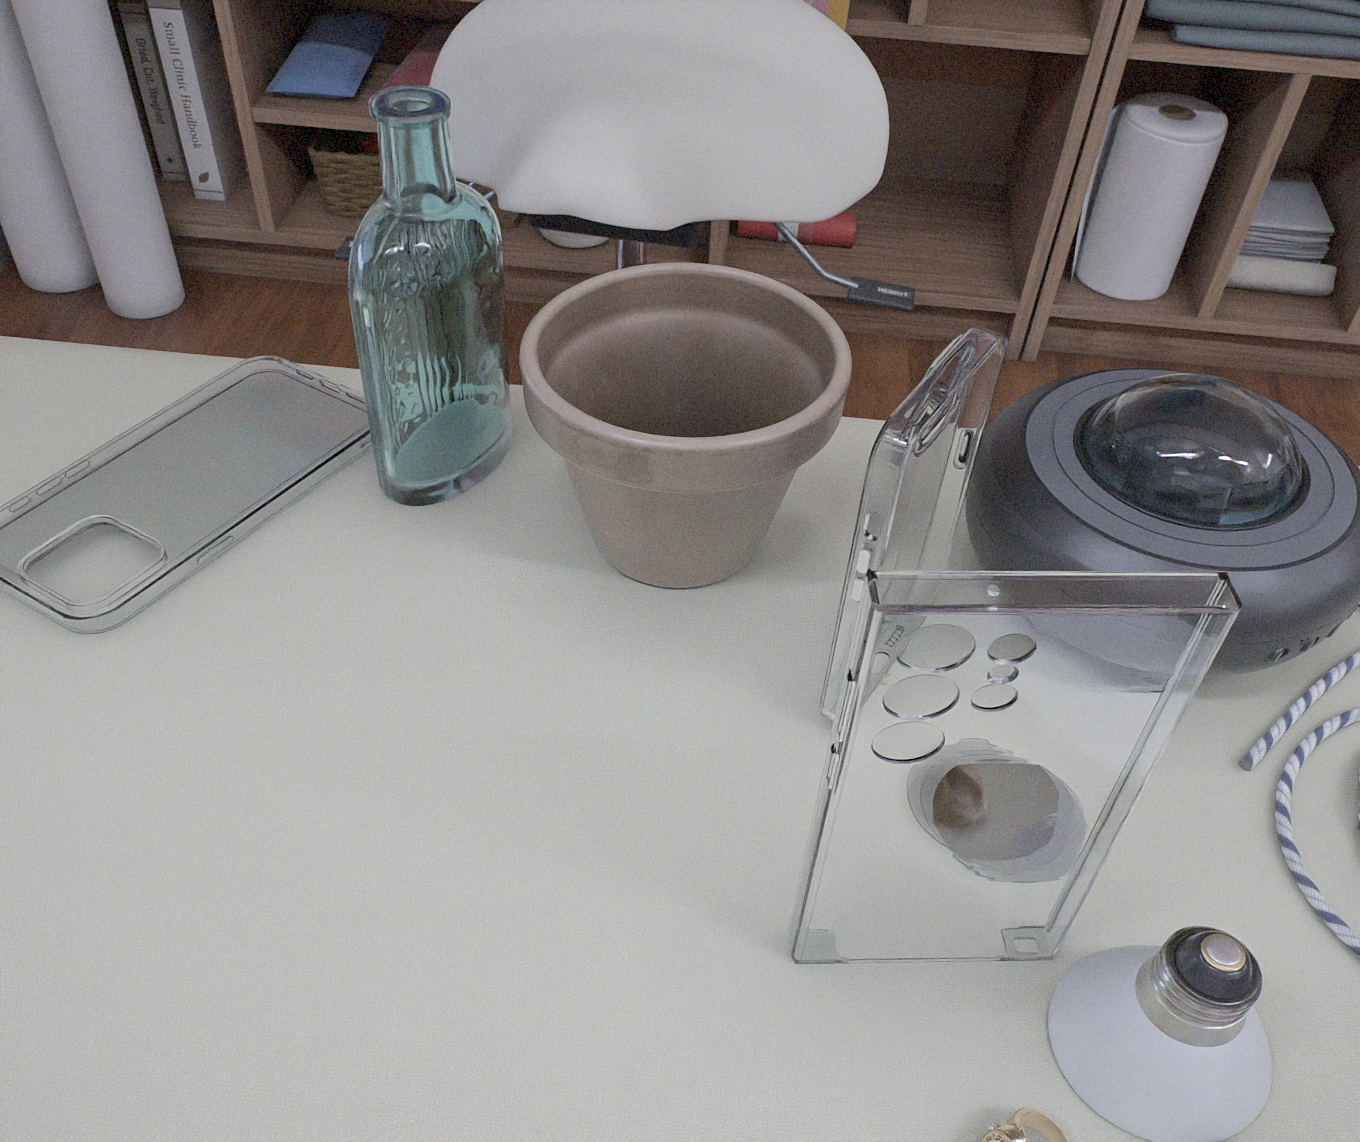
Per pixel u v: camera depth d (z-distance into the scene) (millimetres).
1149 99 1620
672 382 529
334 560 520
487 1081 373
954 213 1867
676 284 507
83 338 1708
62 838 423
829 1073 380
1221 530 452
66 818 429
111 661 477
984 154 1921
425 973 396
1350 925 424
